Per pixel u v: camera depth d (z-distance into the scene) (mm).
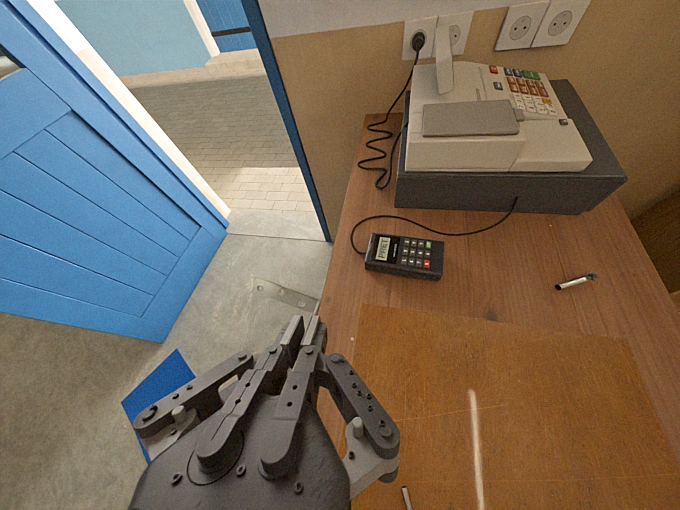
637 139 730
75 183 959
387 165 647
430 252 440
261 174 2177
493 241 479
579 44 573
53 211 910
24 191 833
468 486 302
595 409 322
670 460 287
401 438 337
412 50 636
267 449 83
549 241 460
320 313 455
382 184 612
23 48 782
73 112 925
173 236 1409
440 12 569
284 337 157
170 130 2923
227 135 2644
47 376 1447
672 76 592
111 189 1079
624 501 276
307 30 647
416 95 505
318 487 79
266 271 1604
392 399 363
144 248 1257
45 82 838
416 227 525
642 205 931
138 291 1258
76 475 1150
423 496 304
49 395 1382
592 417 318
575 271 423
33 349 1564
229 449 89
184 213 1458
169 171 1366
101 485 1113
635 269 409
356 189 617
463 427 333
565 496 285
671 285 838
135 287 1241
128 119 1127
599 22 536
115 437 1211
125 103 1155
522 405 336
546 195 452
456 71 532
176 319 1500
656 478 282
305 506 74
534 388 344
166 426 108
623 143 747
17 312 851
